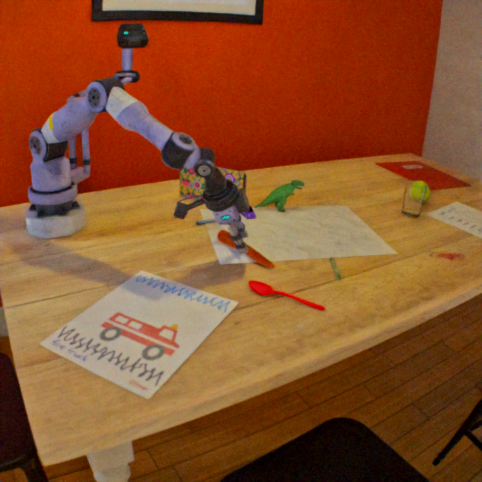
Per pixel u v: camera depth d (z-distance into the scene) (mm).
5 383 990
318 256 1000
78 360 652
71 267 899
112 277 875
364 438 919
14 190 1623
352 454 880
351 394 1654
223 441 1434
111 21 1543
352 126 2371
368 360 1837
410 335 1998
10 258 915
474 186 1577
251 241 1049
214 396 611
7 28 1359
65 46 1498
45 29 1432
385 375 1753
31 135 948
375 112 2416
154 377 635
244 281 891
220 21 1736
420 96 2557
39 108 1547
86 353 668
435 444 1419
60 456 512
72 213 1026
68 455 518
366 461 862
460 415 1539
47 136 921
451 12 2312
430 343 1945
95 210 1167
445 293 882
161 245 1009
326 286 889
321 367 711
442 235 1146
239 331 747
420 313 816
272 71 1986
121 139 1769
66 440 517
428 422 1516
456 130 2507
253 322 772
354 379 1731
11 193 1621
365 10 2094
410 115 2576
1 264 891
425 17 2319
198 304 809
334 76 2172
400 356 1862
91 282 854
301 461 863
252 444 1428
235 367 667
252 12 1798
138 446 1387
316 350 711
